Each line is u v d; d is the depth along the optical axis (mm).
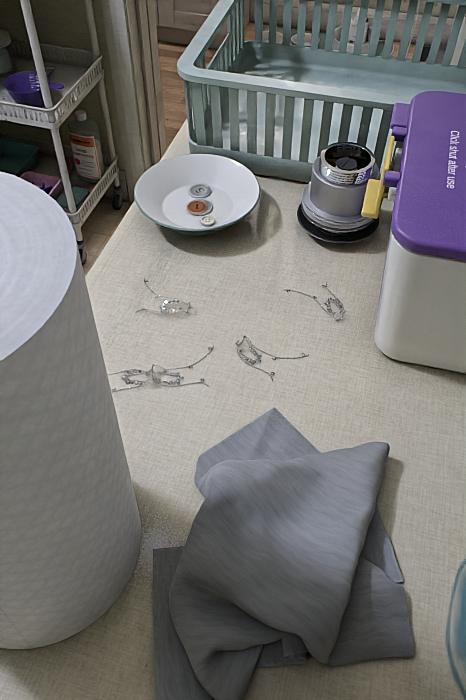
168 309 531
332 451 433
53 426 238
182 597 358
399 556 396
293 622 337
